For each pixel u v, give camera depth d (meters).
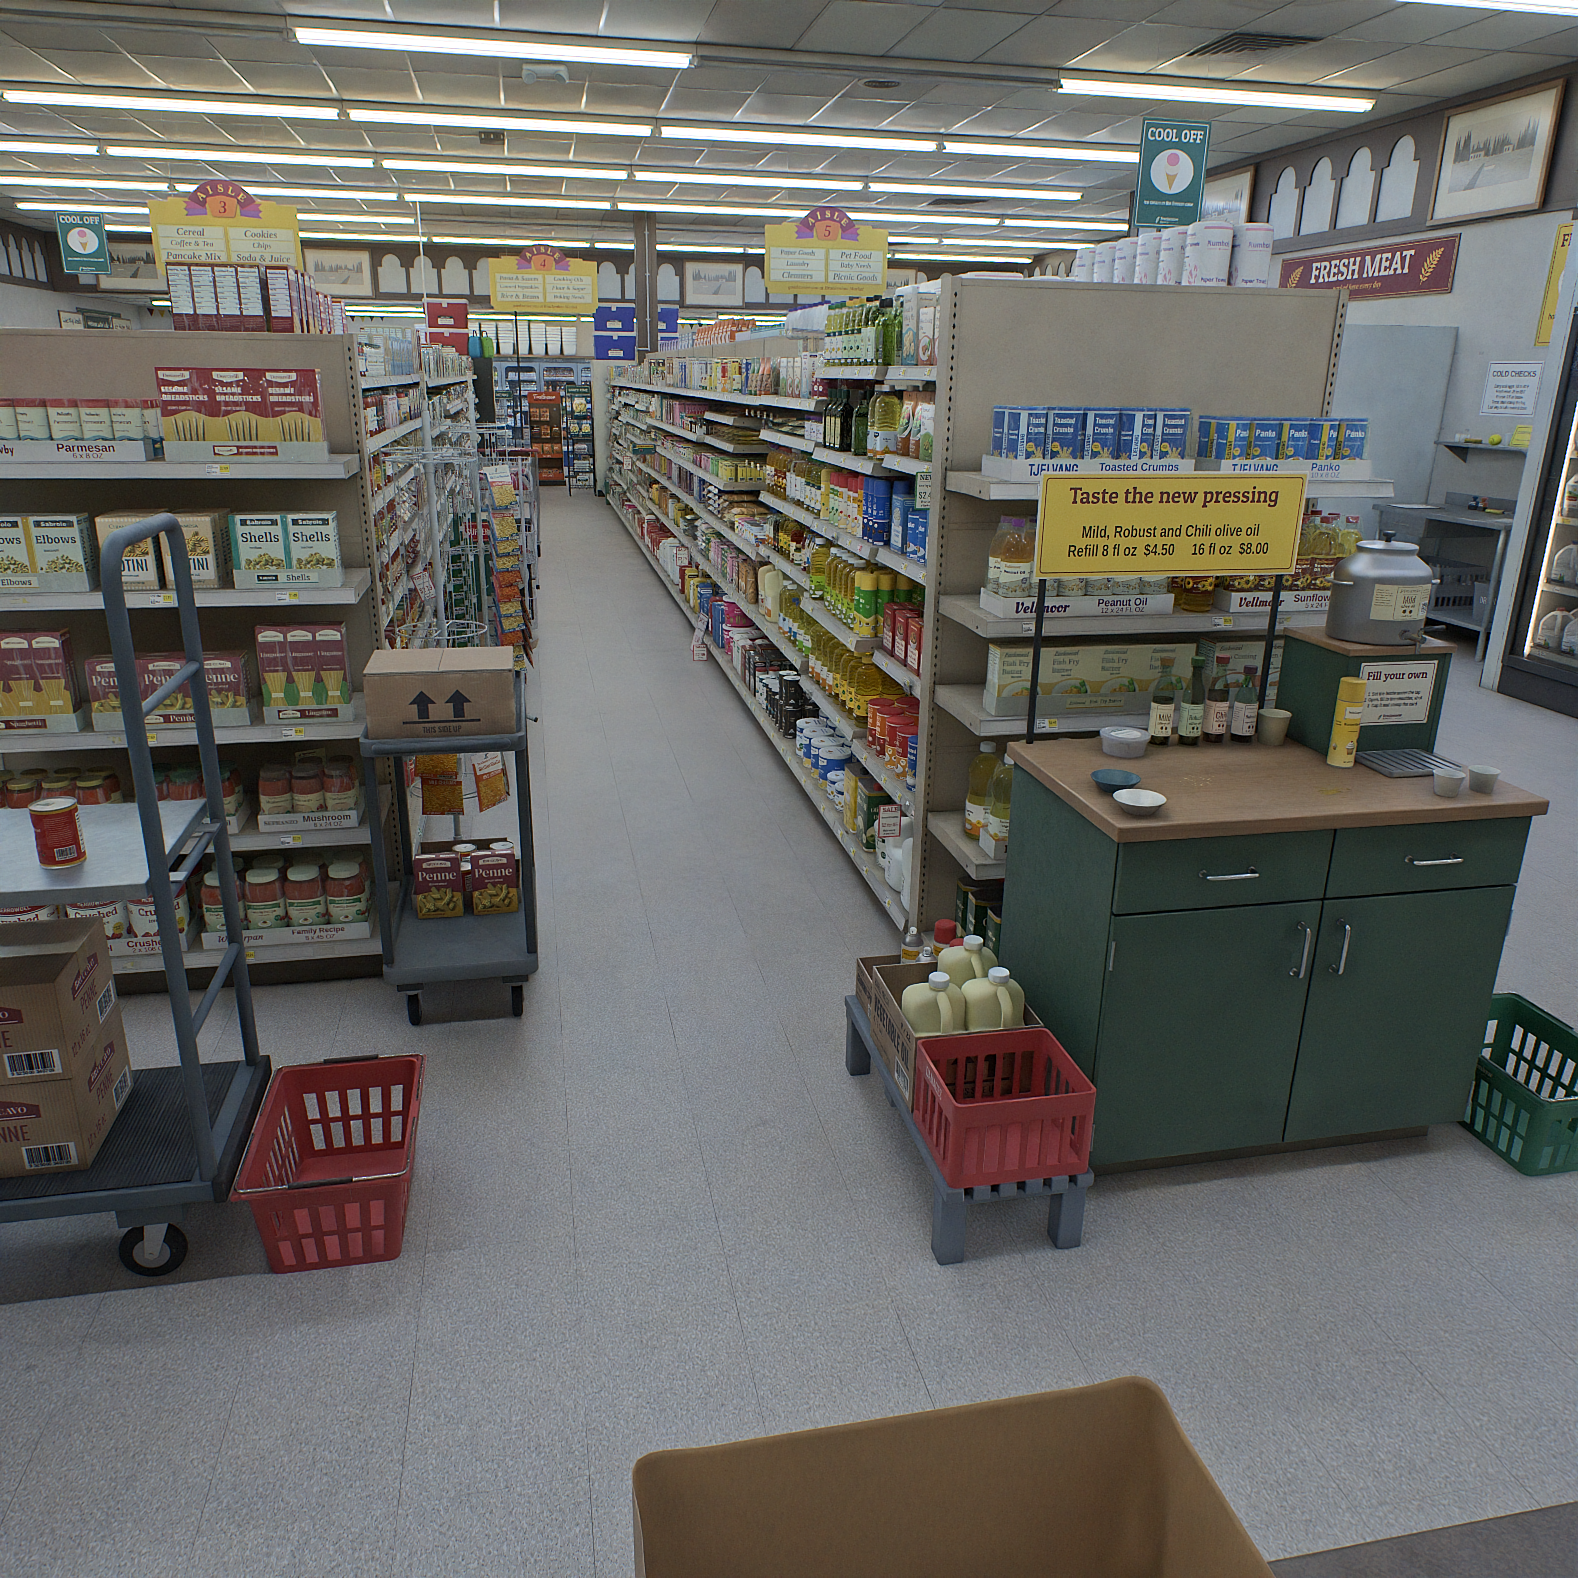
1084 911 2.632
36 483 3.420
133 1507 1.958
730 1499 0.419
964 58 7.947
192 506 3.520
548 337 24.958
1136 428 3.011
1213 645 3.208
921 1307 2.405
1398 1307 2.424
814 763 5.060
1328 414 3.419
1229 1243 2.597
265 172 13.042
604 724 6.352
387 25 7.312
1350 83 8.451
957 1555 0.451
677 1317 2.370
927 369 3.713
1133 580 3.092
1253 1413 2.170
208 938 3.497
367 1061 2.811
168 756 3.728
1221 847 2.493
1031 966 2.939
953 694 3.337
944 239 17.775
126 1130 2.484
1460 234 8.813
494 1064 3.224
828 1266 2.512
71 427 3.133
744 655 6.559
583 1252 2.541
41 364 3.331
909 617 4.106
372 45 7.414
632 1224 2.627
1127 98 8.993
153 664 3.310
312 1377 2.216
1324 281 10.318
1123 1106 2.656
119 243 19.379
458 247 20.383
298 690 3.409
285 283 3.485
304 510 3.584
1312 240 10.434
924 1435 0.428
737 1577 0.431
